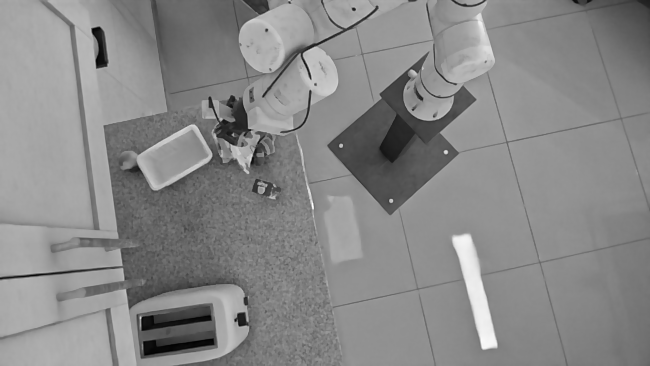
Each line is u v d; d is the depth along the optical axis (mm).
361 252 2112
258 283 1217
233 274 1222
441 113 1377
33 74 563
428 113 1363
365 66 2251
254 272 1221
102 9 1616
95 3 1563
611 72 2224
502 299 2068
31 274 476
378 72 2244
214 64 2266
